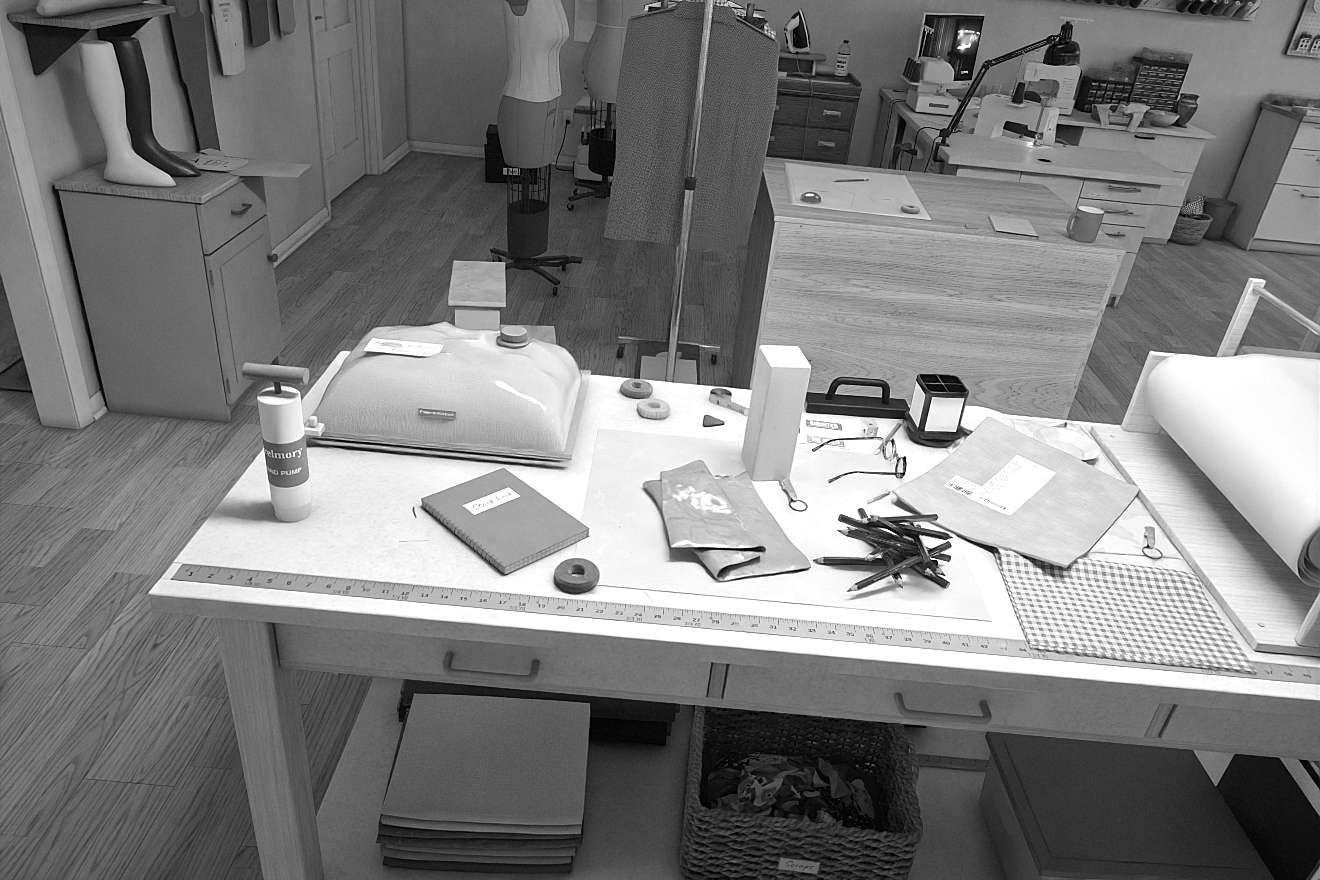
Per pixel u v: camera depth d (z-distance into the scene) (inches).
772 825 63.41
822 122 243.72
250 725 53.89
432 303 173.62
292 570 49.20
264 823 58.10
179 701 86.75
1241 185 261.93
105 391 128.49
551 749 69.02
